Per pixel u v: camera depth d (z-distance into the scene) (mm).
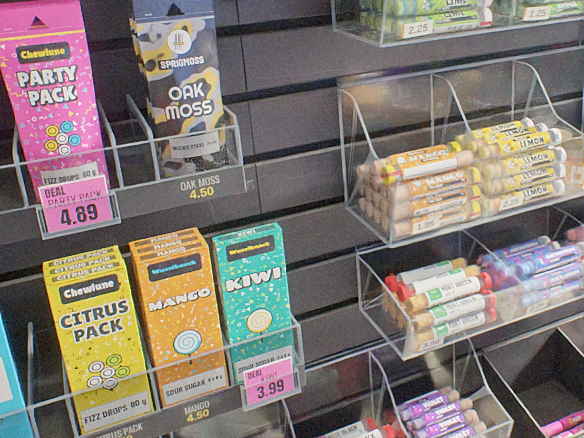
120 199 568
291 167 817
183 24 564
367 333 940
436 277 864
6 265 705
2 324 559
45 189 537
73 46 532
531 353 1096
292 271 860
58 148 540
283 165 812
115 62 696
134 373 623
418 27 688
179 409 649
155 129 599
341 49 803
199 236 640
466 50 881
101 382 612
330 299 896
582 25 955
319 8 777
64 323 581
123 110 714
